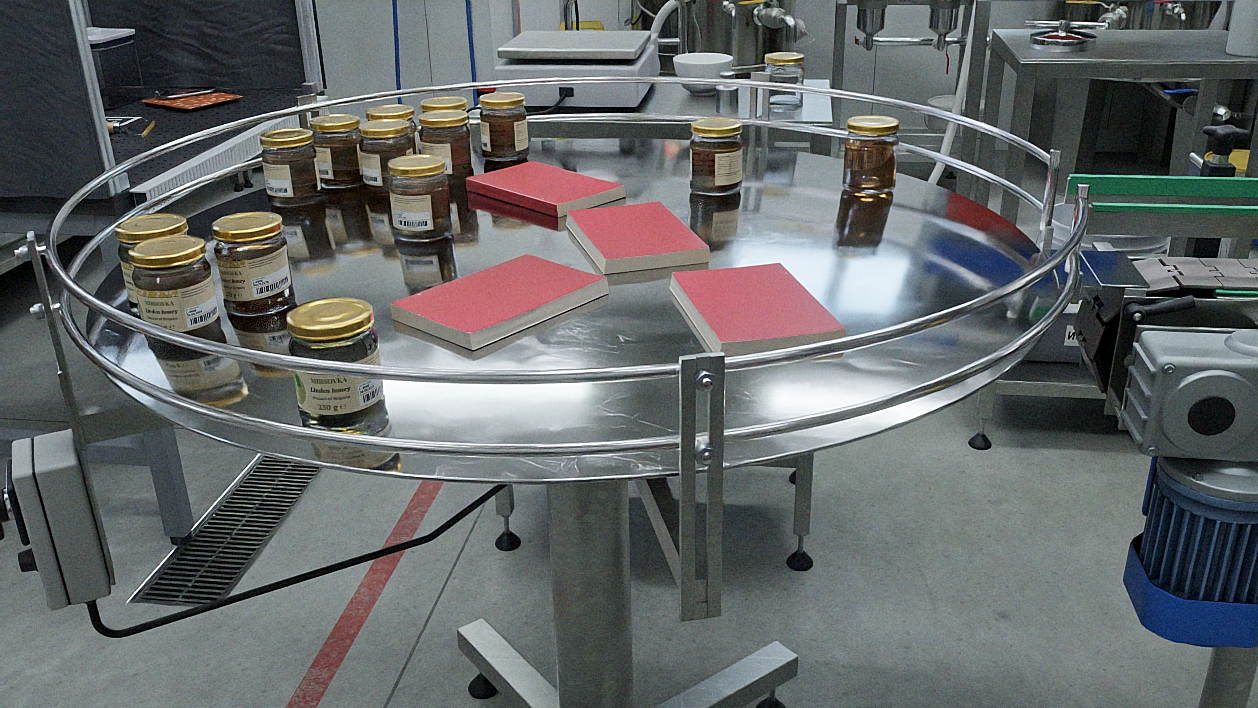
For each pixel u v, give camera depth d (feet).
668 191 4.692
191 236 3.354
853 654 6.212
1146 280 3.706
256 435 2.800
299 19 8.664
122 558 7.194
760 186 4.733
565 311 3.506
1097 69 7.083
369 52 16.914
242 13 8.838
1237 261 3.792
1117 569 6.883
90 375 9.733
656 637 6.377
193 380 3.099
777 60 5.903
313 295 3.673
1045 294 3.559
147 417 3.559
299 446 2.744
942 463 8.088
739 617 6.527
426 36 16.689
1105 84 13.555
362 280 3.792
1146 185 3.778
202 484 8.017
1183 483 3.433
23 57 5.981
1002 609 6.548
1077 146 13.686
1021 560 6.987
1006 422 8.635
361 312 2.778
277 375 3.118
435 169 4.058
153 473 7.098
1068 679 5.995
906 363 3.111
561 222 4.334
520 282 3.602
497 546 7.203
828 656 6.200
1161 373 3.301
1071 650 6.207
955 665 6.113
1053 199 3.954
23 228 6.504
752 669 5.554
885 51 15.839
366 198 4.682
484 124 5.125
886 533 7.287
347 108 17.329
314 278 3.819
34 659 6.305
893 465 8.076
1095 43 7.384
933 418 8.717
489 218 4.398
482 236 4.196
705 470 2.614
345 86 17.188
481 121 5.142
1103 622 6.423
